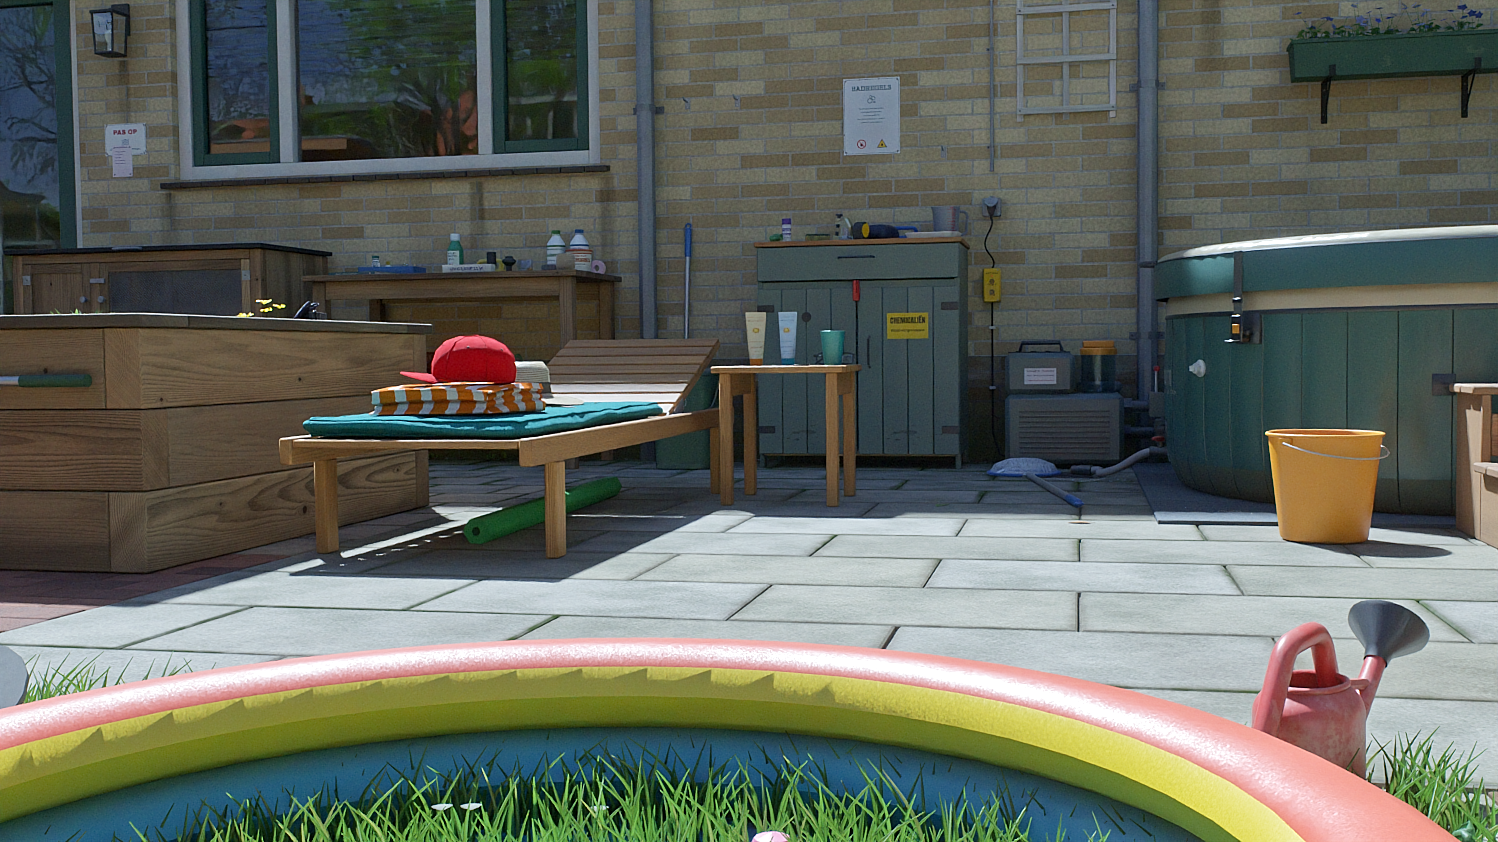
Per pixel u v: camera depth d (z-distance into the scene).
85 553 3.154
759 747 1.384
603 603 2.703
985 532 3.698
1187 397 4.478
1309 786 0.965
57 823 1.197
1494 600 2.635
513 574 3.071
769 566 3.150
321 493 3.412
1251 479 4.203
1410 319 3.815
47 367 3.153
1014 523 3.886
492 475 5.630
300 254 6.438
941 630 2.410
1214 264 4.246
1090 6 5.905
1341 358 3.934
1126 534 3.629
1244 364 4.186
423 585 2.934
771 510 4.268
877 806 1.304
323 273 6.630
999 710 1.262
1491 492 3.338
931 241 5.641
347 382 3.983
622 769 1.383
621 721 1.434
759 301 5.799
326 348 3.871
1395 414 3.849
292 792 1.328
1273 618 2.481
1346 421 3.932
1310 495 3.393
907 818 1.233
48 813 1.203
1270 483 4.146
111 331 3.116
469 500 4.664
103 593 2.882
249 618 2.587
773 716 1.393
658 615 2.574
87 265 6.298
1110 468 5.203
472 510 4.353
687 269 6.295
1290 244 4.006
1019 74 5.988
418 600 2.754
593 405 3.936
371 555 3.387
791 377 5.785
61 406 3.150
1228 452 4.275
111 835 1.219
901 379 5.691
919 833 1.231
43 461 3.166
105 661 2.229
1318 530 3.396
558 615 2.591
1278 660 1.327
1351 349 3.915
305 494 3.766
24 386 3.129
